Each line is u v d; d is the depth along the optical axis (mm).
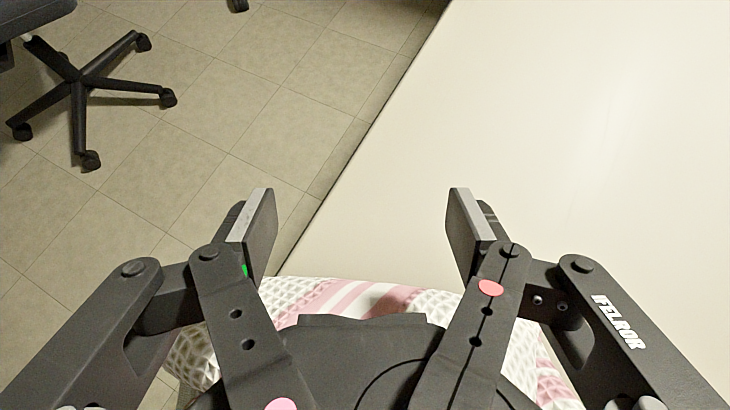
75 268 1032
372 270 216
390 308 169
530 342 168
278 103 1212
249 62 1296
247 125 1186
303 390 59
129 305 84
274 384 60
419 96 264
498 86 262
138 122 1226
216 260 99
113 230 1071
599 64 263
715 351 186
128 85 1172
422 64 276
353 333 79
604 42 271
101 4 1487
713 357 185
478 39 281
